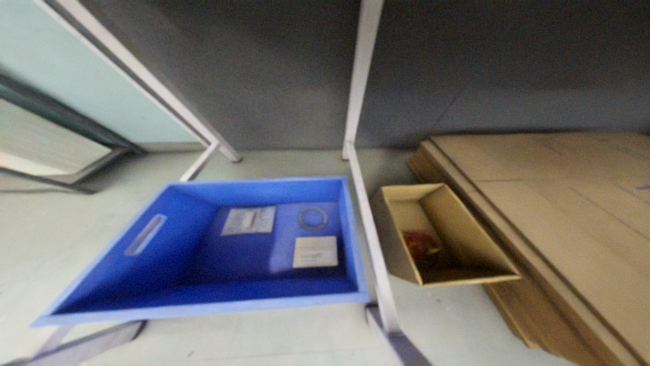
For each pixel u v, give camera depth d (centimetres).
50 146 56.1
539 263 31.0
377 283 30.2
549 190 43.5
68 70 47.2
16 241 49.2
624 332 23.3
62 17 36.9
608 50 48.1
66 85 51.1
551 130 81.3
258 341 34.5
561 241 33.1
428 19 39.9
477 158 53.6
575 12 39.8
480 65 50.6
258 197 51.3
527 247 33.2
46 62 45.1
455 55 47.6
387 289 29.5
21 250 47.3
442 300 40.1
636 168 50.9
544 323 30.6
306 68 49.3
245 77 51.1
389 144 86.7
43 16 36.7
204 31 40.3
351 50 45.4
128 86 52.2
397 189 48.5
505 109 67.5
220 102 59.0
